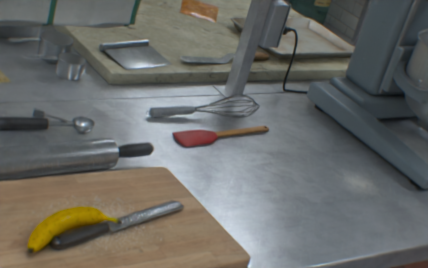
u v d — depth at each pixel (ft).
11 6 5.730
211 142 6.417
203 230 5.236
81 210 4.865
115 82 6.869
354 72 7.552
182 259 4.919
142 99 6.783
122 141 6.109
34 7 5.850
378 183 6.599
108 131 6.182
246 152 6.467
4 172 5.183
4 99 6.187
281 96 7.571
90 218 4.879
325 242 5.652
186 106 6.662
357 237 5.816
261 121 7.012
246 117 7.003
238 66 7.160
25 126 5.827
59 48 6.854
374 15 7.335
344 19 17.417
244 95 6.887
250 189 5.997
